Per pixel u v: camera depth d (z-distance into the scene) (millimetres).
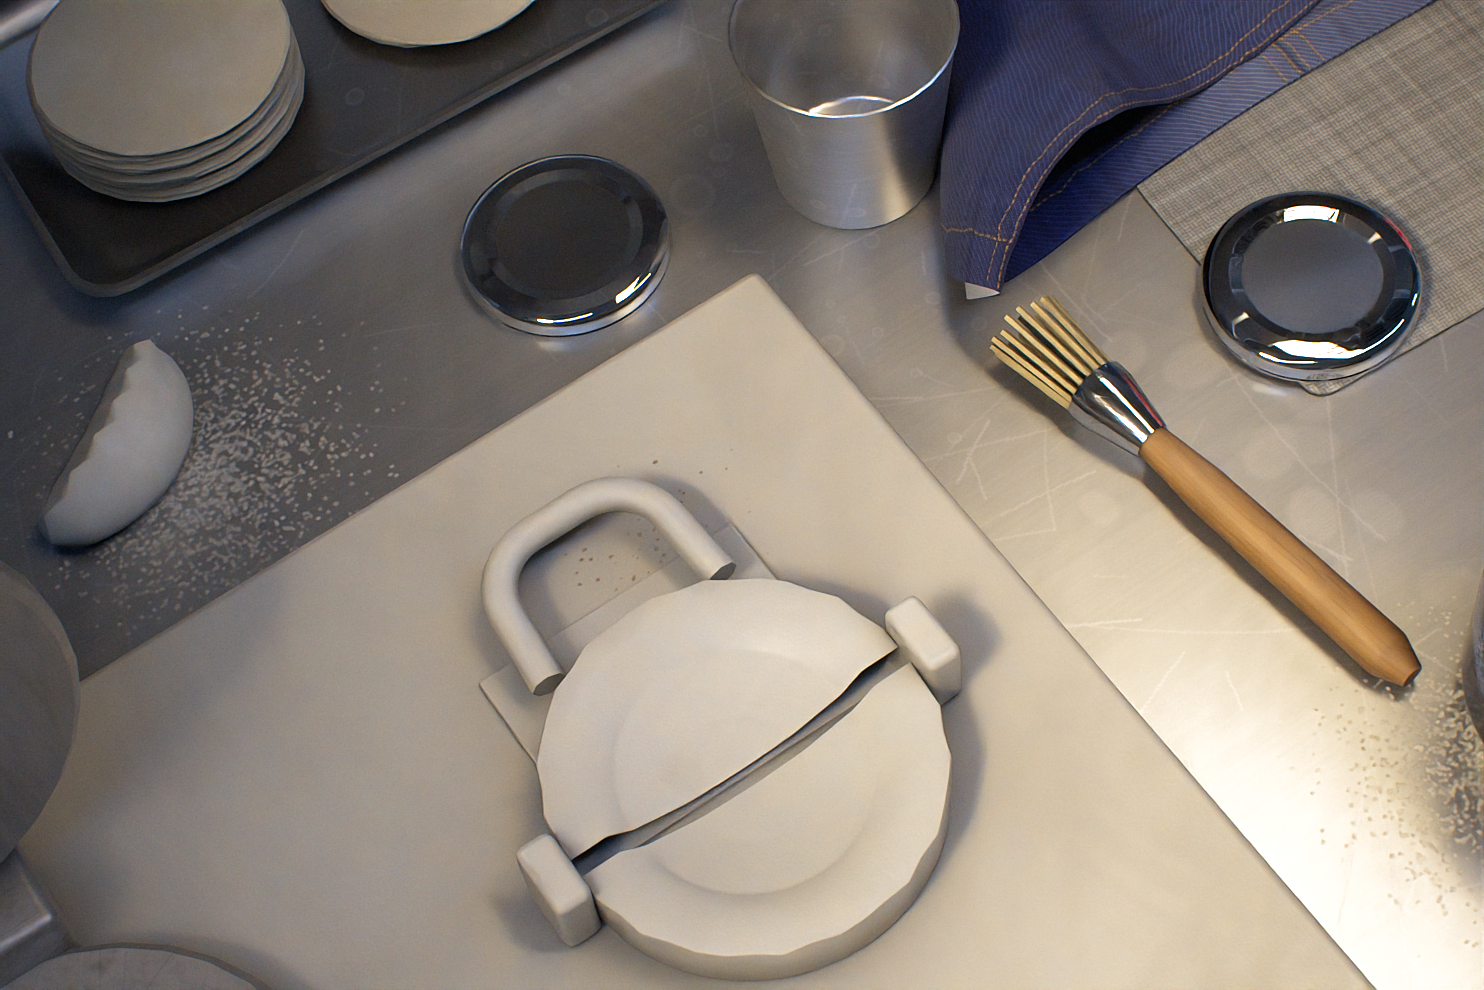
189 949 807
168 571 895
